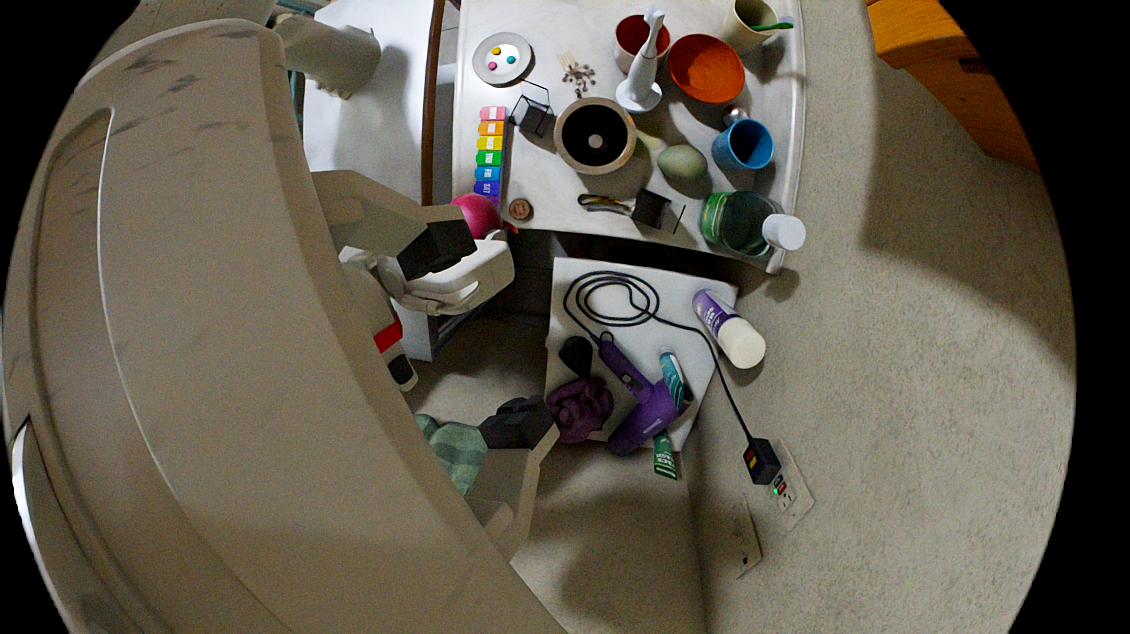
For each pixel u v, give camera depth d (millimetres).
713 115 339
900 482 125
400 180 546
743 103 313
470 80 381
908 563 88
